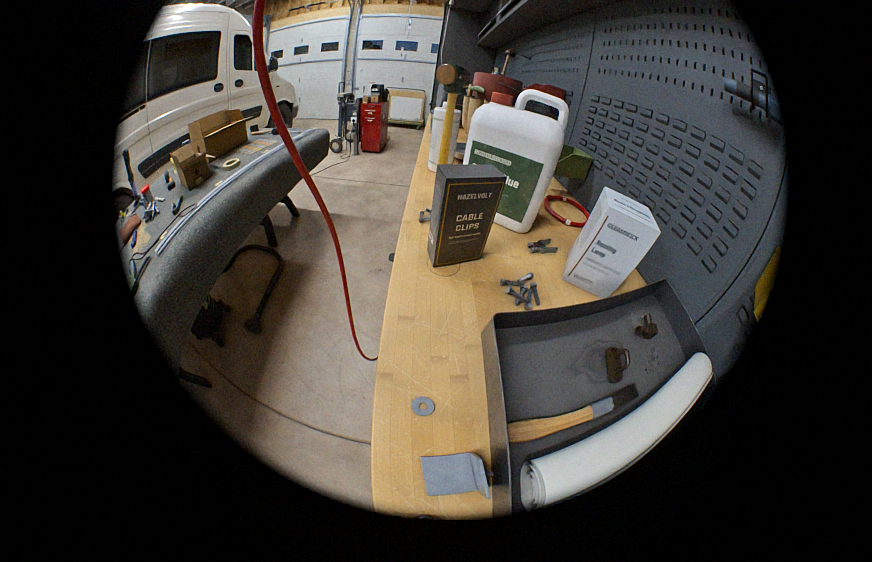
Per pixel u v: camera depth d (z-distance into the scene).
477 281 0.287
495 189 0.259
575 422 0.077
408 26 4.061
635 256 0.209
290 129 1.331
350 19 3.763
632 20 0.278
